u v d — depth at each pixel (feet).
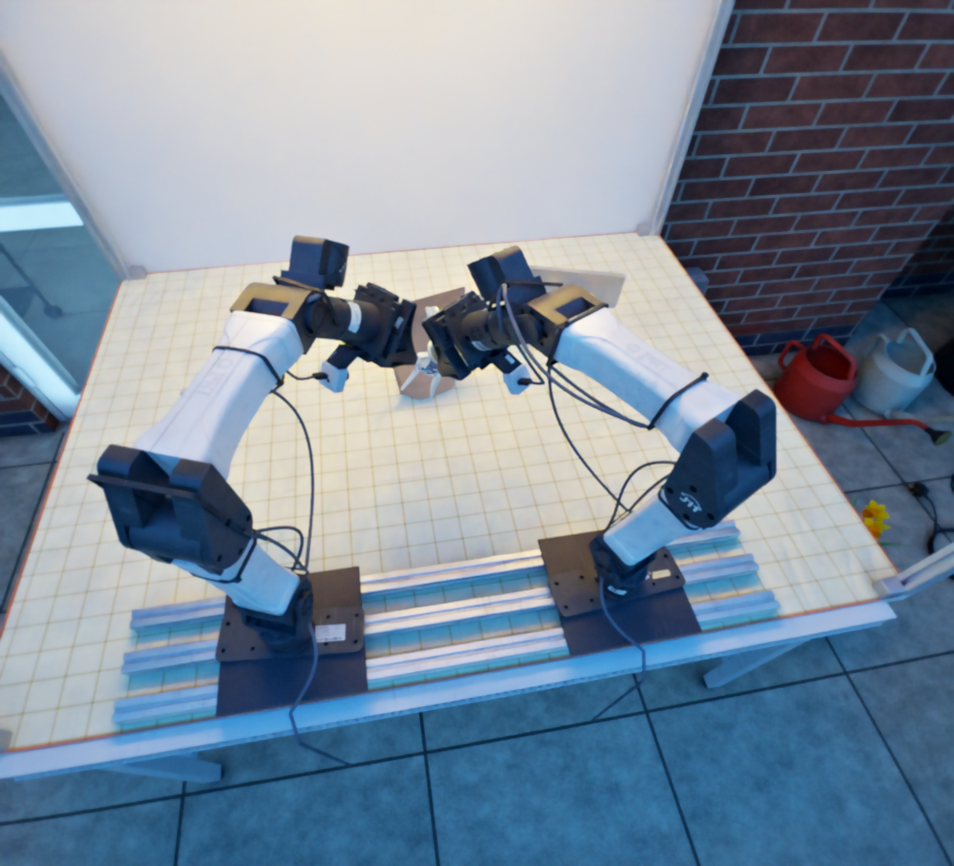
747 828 4.497
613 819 4.526
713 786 4.683
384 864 4.314
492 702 5.083
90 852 4.313
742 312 7.244
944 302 8.983
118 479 1.427
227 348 1.703
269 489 3.294
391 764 4.752
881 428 7.251
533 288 2.117
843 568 3.030
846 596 2.928
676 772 4.746
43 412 6.795
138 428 3.568
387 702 2.576
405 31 3.530
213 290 4.481
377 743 4.852
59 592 2.868
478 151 4.260
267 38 3.433
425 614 2.755
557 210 4.810
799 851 4.401
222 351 1.713
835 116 5.185
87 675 2.614
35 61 3.314
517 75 3.859
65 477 3.320
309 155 4.065
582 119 4.192
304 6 3.333
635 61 3.913
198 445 1.497
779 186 5.729
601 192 4.737
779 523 3.205
